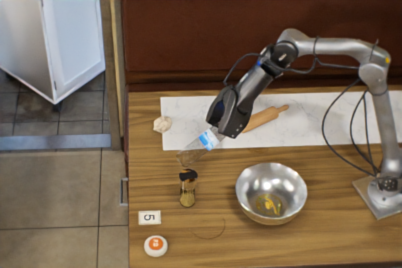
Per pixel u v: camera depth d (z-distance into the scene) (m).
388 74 2.854
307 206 2.042
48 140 3.175
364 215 2.026
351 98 2.358
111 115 2.989
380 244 1.959
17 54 3.177
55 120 3.265
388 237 1.976
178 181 2.091
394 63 2.765
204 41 2.625
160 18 2.537
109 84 2.865
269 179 2.071
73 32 3.072
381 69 1.749
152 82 2.801
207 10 2.526
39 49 3.018
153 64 2.687
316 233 1.978
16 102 3.338
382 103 1.837
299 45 1.822
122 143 3.102
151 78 2.786
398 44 2.697
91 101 3.358
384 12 2.584
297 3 2.530
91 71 3.302
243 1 2.508
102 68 3.361
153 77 2.783
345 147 2.206
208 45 2.639
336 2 2.538
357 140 2.226
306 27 2.610
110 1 2.583
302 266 1.907
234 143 2.201
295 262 1.910
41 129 3.223
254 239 1.957
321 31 2.628
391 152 1.936
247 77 1.912
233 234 1.967
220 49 2.657
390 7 2.570
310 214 2.023
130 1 2.476
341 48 1.776
